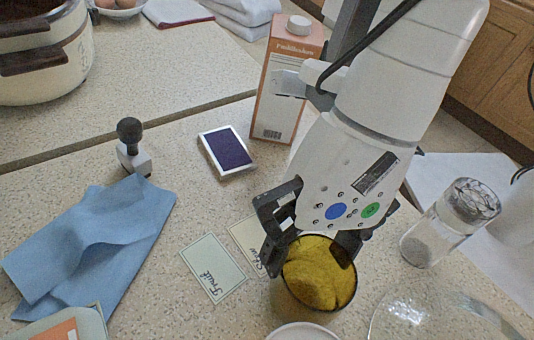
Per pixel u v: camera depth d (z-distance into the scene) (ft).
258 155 1.720
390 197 0.998
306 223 0.922
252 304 1.203
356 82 0.819
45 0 2.016
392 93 0.763
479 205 1.190
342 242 1.172
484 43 6.410
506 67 6.237
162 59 2.171
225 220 1.425
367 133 0.832
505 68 6.255
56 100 1.754
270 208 0.909
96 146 1.585
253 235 1.392
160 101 1.884
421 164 2.552
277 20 1.482
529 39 5.838
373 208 0.986
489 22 6.258
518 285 1.958
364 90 0.798
